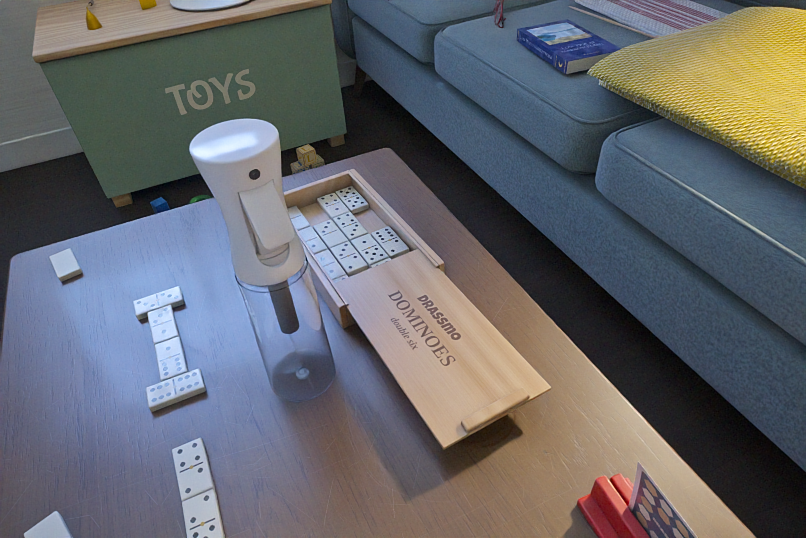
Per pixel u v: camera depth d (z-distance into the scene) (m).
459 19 1.217
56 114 1.638
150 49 1.280
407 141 1.656
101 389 0.498
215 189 0.337
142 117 1.362
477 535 0.385
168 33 1.264
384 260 0.587
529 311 0.538
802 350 0.647
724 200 0.669
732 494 0.822
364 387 0.483
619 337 1.055
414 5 1.268
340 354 0.512
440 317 0.502
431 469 0.423
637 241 0.826
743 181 0.678
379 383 0.485
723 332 0.731
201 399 0.483
